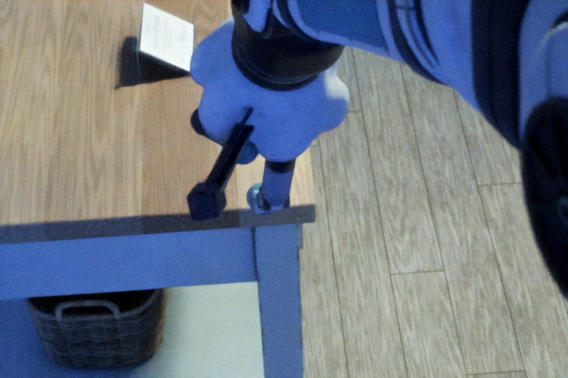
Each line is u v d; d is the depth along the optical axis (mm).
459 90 449
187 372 2106
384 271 2565
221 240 1636
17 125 1680
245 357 2125
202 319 2189
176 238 1629
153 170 1605
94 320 2020
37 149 1643
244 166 1605
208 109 830
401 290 2526
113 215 1548
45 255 1635
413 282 2541
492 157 2804
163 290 2120
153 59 1774
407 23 462
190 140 1645
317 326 2466
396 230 2649
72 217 1548
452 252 2597
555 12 375
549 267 355
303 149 839
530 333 2434
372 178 2768
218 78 822
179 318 2193
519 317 2464
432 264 2575
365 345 2427
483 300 2499
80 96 1720
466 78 435
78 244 1626
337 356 2410
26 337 2174
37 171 1612
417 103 2949
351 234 2645
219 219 1556
